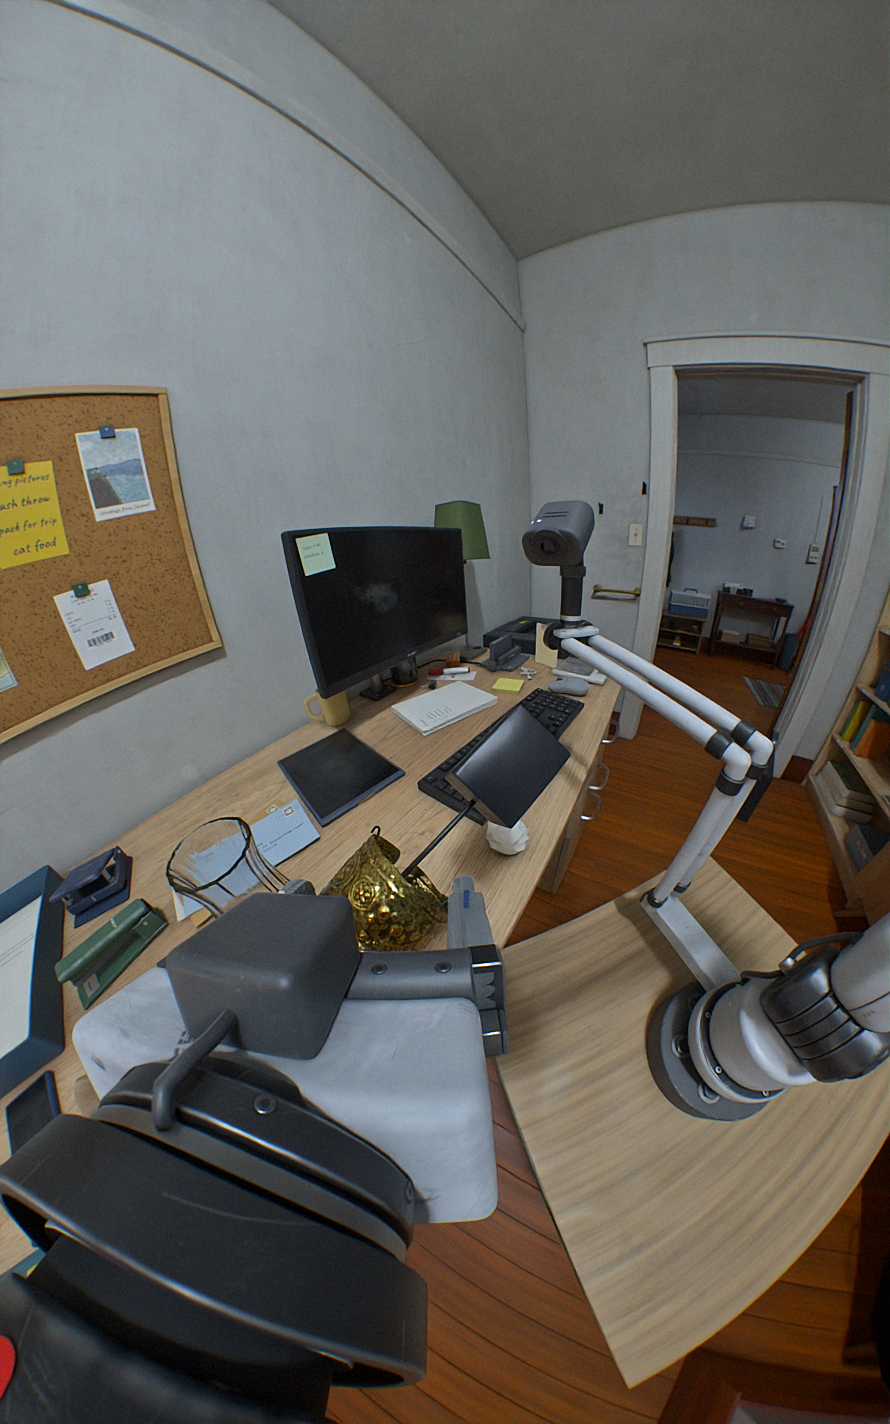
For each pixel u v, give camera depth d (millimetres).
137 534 325
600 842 1180
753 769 211
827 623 928
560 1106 190
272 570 568
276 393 422
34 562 207
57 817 288
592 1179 122
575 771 513
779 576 2492
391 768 538
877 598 744
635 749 1720
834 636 921
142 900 254
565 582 352
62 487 206
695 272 506
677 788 1394
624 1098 185
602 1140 153
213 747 544
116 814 381
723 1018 166
